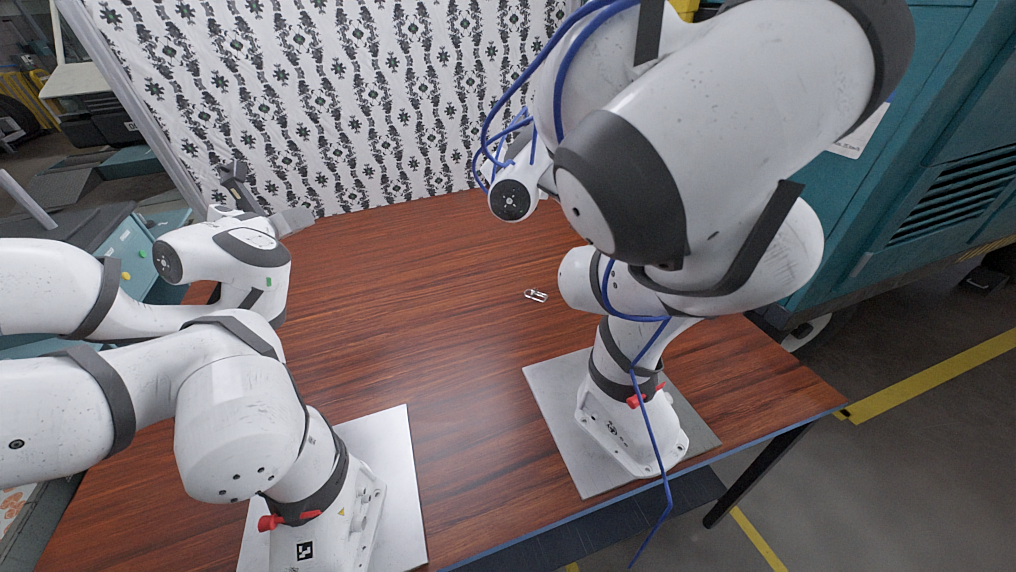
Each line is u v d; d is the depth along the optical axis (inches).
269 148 50.28
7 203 150.14
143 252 51.09
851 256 39.87
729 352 33.22
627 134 7.72
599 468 25.65
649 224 7.99
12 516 48.11
